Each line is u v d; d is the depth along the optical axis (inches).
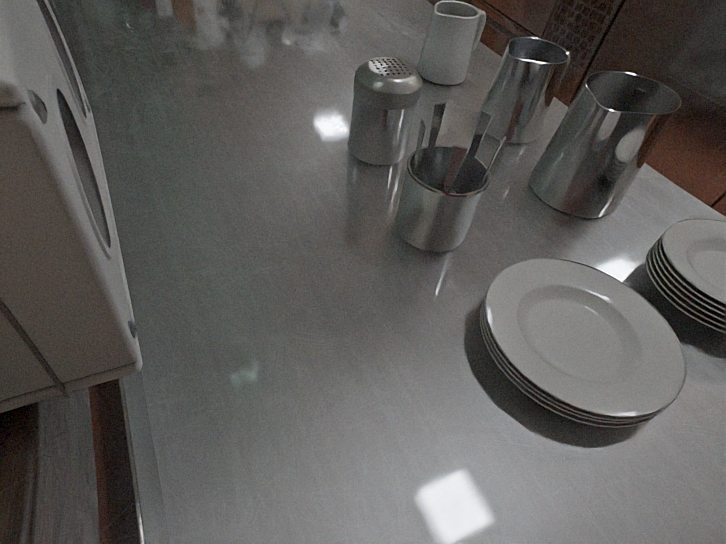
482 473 12.03
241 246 16.36
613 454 12.83
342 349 13.99
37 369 4.43
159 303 14.35
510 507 11.57
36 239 3.49
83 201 4.06
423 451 12.22
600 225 19.53
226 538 10.41
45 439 4.94
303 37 28.52
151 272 15.12
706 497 12.45
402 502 11.33
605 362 13.89
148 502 8.61
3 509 4.35
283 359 13.53
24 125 2.93
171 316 14.08
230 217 17.28
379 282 15.99
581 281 15.58
